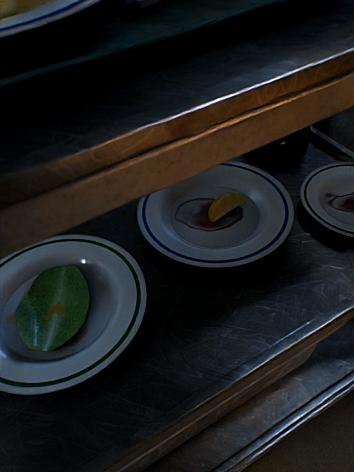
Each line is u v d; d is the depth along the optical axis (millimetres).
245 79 207
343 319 528
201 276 567
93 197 195
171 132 193
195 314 527
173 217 638
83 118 213
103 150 180
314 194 639
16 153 195
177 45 255
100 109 218
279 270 567
